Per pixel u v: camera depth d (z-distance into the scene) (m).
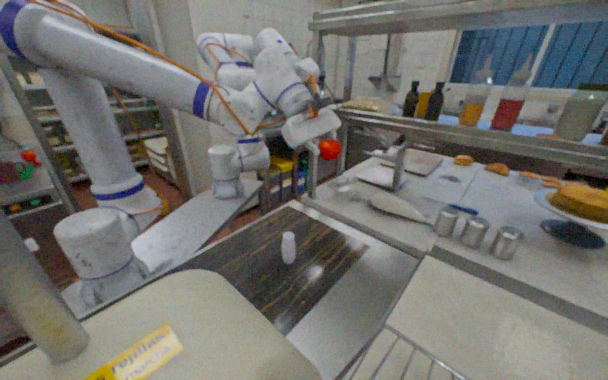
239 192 1.453
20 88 1.499
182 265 0.755
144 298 0.209
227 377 0.157
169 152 2.734
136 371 0.159
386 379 0.374
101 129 0.741
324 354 0.530
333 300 0.652
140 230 0.877
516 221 0.997
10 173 1.254
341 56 3.670
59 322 0.154
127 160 0.832
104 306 0.625
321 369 0.504
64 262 1.374
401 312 0.476
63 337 0.158
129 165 0.842
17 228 1.187
